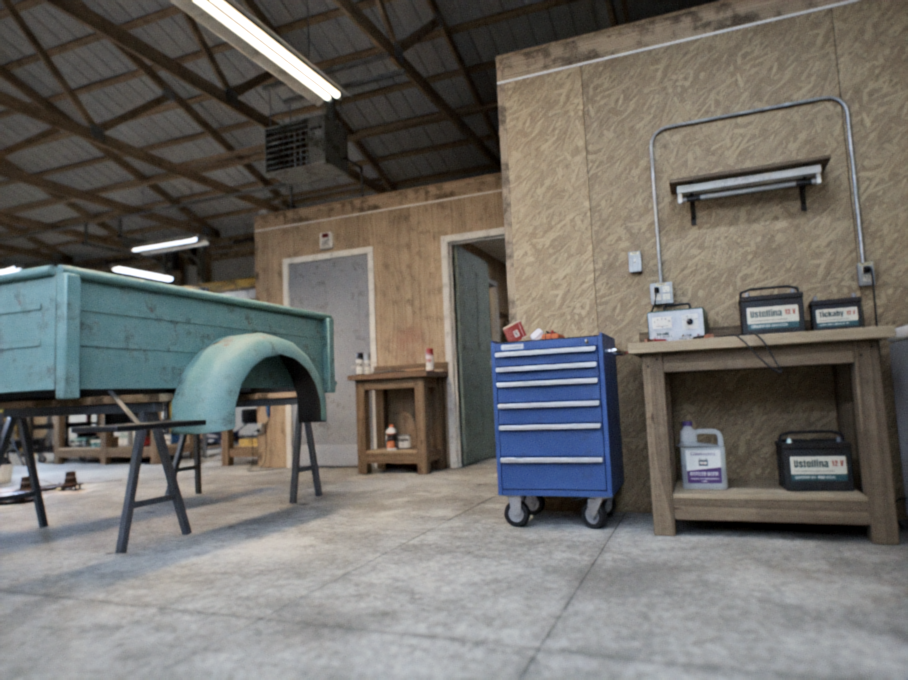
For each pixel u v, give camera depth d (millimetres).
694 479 2856
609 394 3021
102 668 1610
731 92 3261
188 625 1899
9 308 2686
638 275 3371
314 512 3734
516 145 3676
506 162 3691
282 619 1915
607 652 1572
